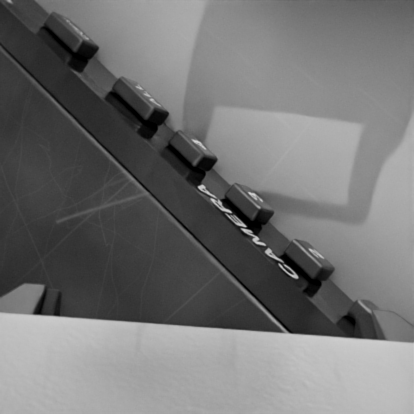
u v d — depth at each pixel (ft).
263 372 0.299
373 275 1.380
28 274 1.405
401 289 1.362
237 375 0.297
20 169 1.428
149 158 1.343
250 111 1.480
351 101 1.417
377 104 1.401
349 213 1.403
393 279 1.368
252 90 1.482
